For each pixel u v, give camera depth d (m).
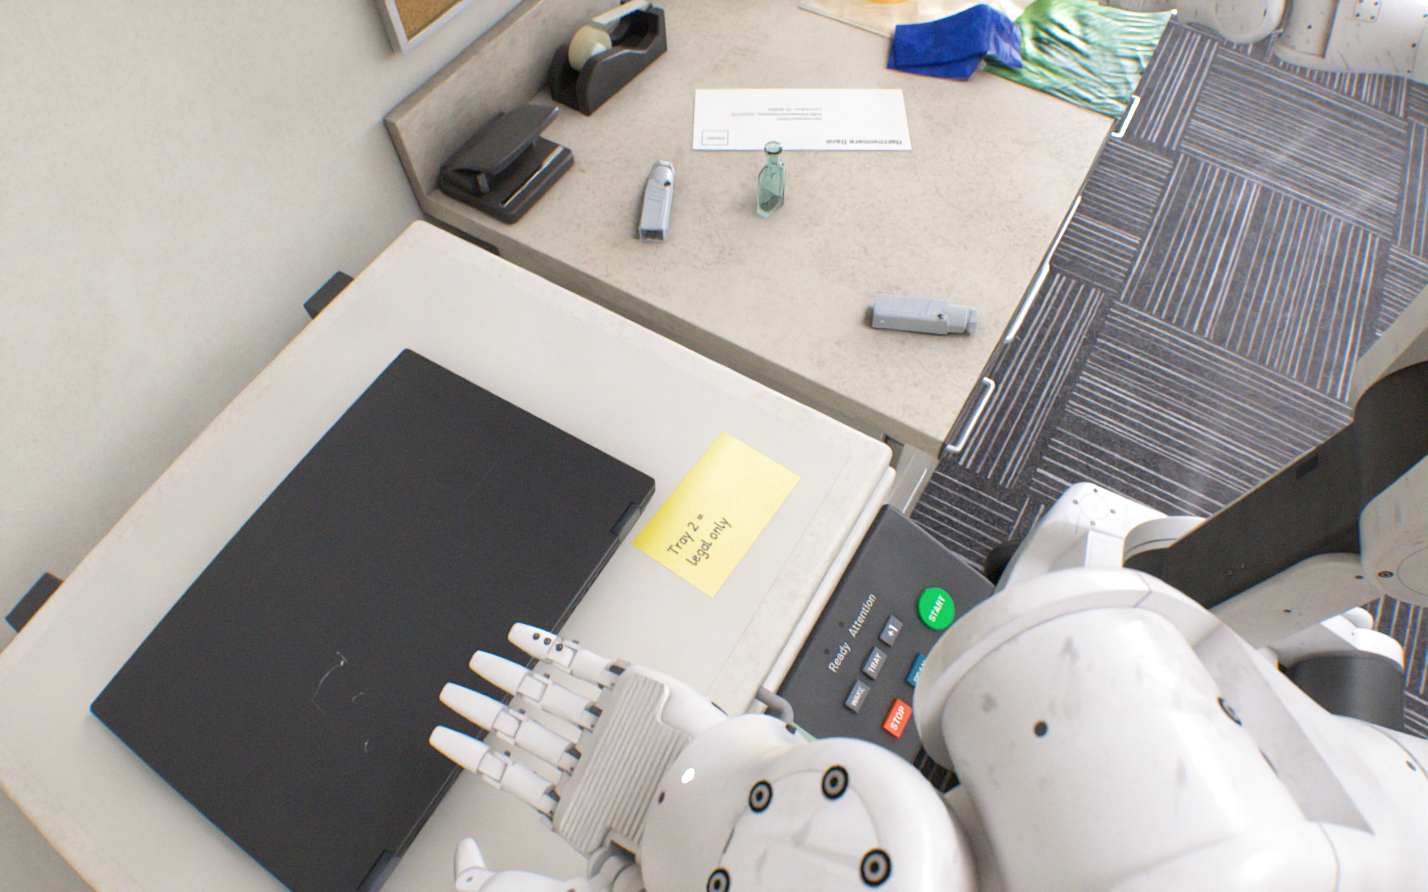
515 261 0.918
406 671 0.560
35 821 0.528
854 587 0.673
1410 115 2.322
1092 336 1.911
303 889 0.491
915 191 0.887
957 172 0.900
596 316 0.737
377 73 0.785
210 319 0.746
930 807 0.199
